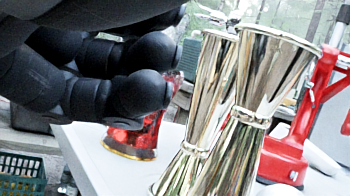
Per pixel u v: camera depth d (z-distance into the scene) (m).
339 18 0.685
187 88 1.539
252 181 0.167
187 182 0.225
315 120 0.708
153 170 0.289
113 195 0.215
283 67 0.151
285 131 0.584
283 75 0.153
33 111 0.111
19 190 1.482
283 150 0.392
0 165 1.663
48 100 0.108
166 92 0.104
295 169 0.360
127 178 0.253
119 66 0.125
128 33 0.131
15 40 0.062
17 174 1.717
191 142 0.228
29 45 0.111
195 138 0.226
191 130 0.227
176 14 0.119
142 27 0.125
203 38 0.222
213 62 0.213
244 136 0.162
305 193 0.377
